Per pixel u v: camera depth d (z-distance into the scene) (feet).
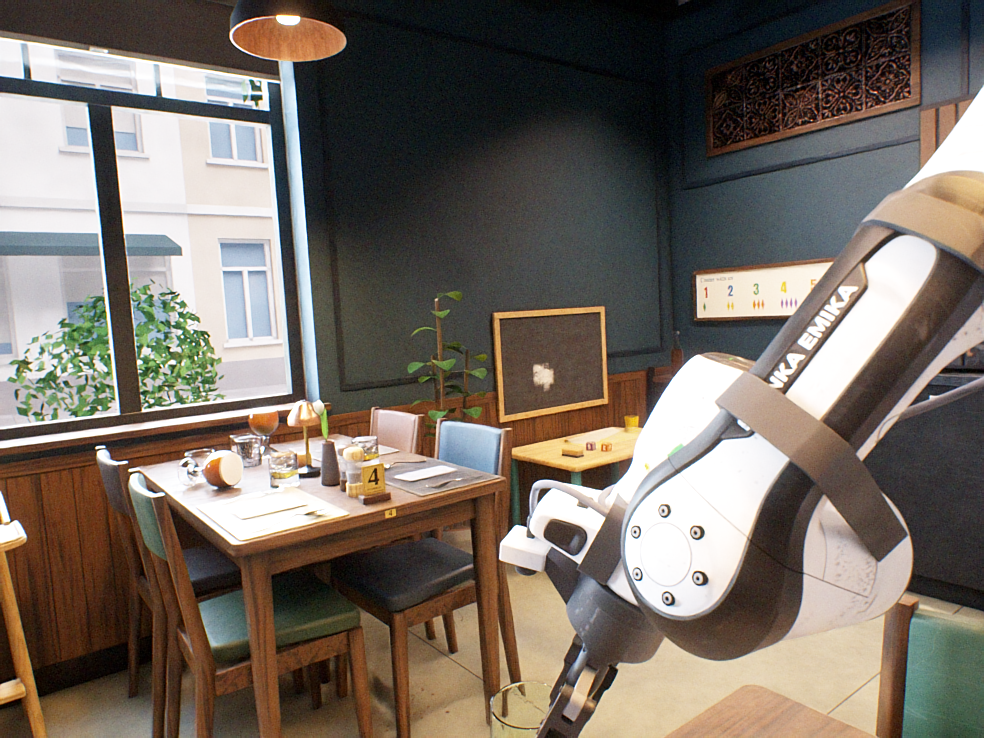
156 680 6.562
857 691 6.863
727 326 13.089
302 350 9.825
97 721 7.095
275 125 9.491
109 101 8.269
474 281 11.032
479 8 10.886
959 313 0.909
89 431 8.084
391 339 10.160
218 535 5.224
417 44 10.233
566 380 12.292
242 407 9.367
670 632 1.113
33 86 7.807
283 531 5.146
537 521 1.618
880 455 8.953
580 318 12.443
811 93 11.371
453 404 10.849
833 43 11.006
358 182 9.742
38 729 6.046
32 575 7.558
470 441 7.497
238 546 4.925
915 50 10.066
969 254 0.890
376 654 8.172
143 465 7.985
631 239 13.244
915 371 0.935
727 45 12.517
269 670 5.214
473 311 11.043
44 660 7.657
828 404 0.983
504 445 6.937
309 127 9.276
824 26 11.115
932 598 8.812
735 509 1.034
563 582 1.693
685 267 13.723
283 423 9.193
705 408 1.401
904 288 0.946
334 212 9.541
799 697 6.817
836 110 11.078
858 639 7.883
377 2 9.812
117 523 7.398
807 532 1.026
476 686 7.351
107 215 8.302
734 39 12.395
